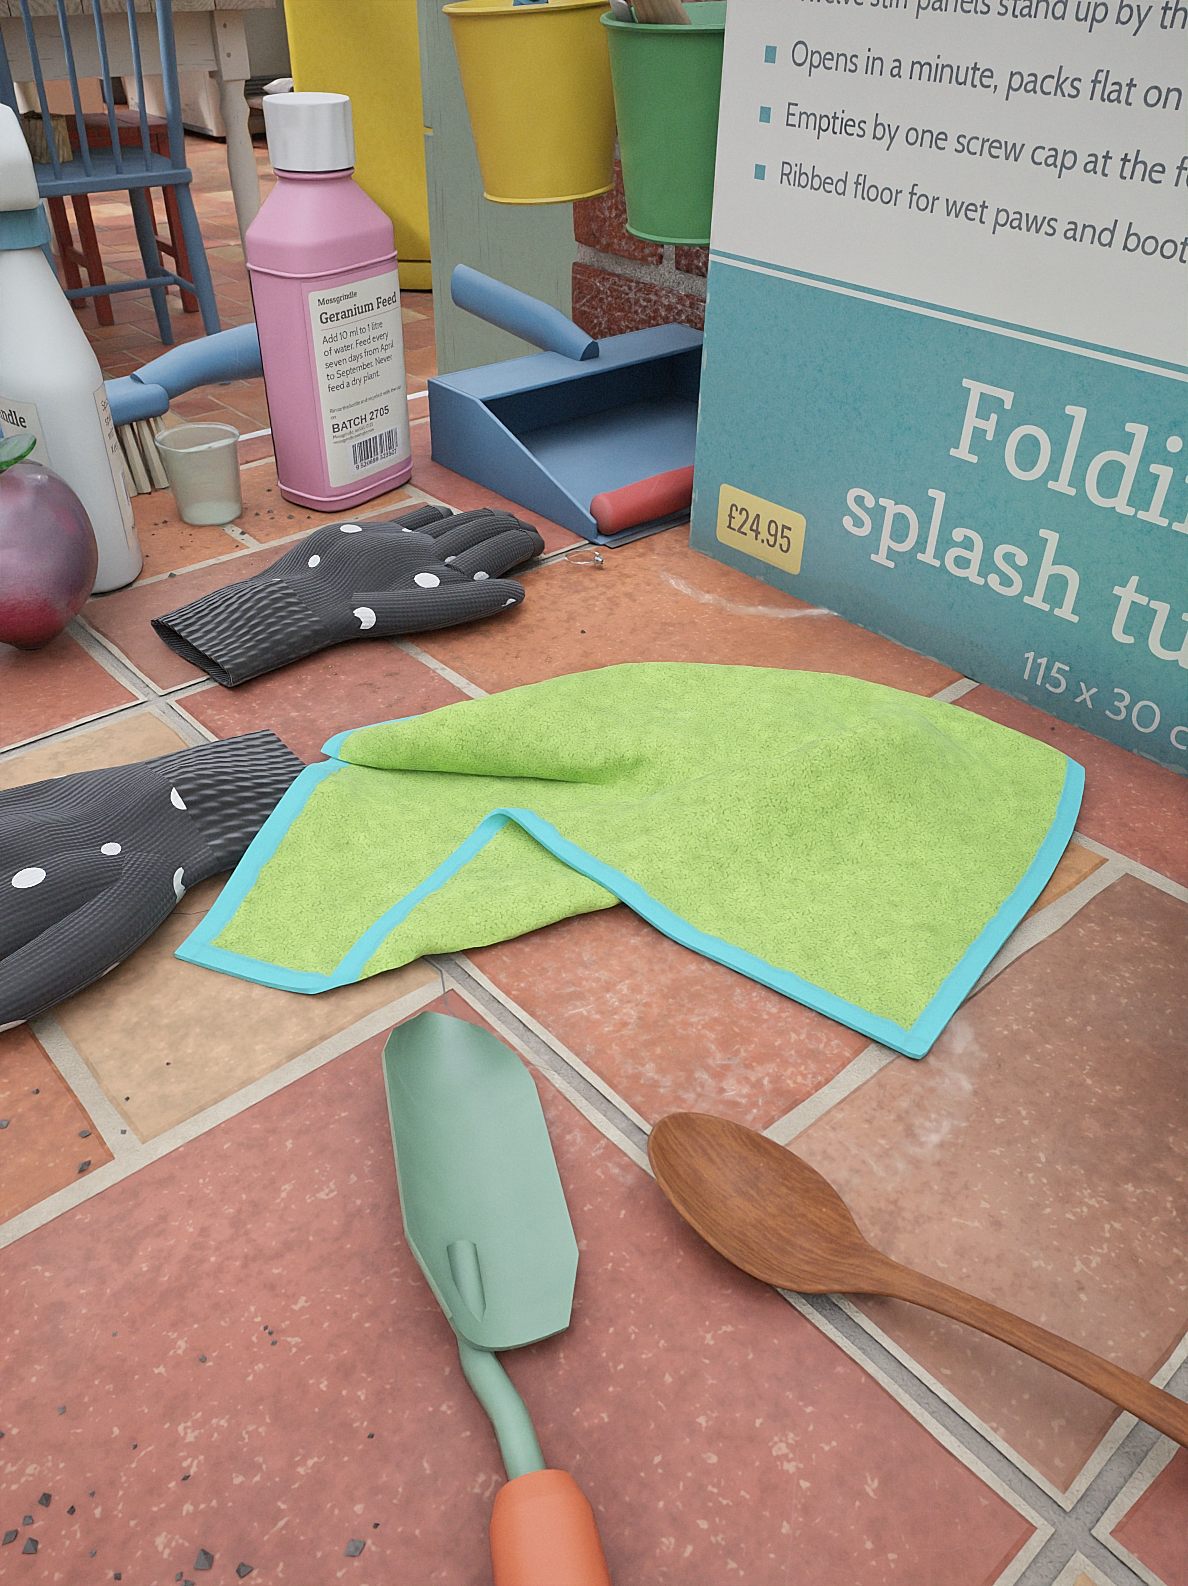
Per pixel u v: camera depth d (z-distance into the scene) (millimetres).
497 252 1295
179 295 3458
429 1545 258
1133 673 494
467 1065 358
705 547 657
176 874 410
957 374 502
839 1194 330
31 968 365
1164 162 413
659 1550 257
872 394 538
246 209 2842
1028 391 482
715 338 594
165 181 2550
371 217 638
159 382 703
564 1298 294
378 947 394
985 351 489
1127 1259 315
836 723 495
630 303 888
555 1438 276
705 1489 268
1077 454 476
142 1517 261
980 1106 355
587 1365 290
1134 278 435
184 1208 323
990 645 542
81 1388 284
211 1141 341
